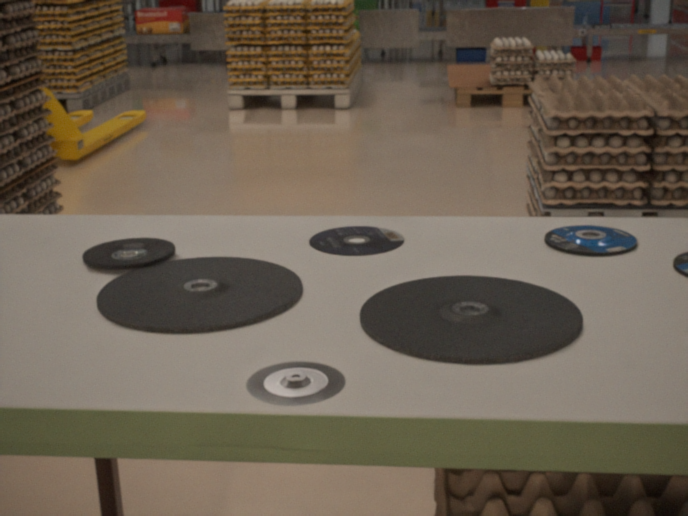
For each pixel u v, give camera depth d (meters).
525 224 1.320
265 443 0.828
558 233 1.257
